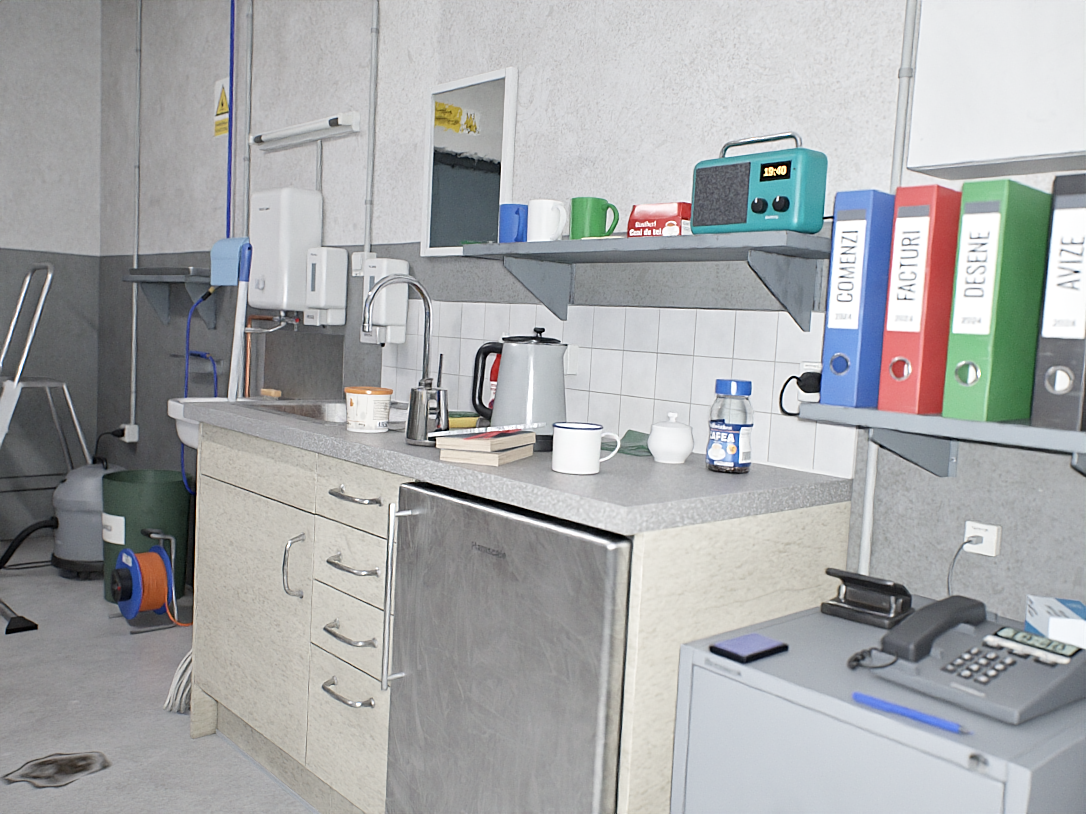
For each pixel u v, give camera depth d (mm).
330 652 2056
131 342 4456
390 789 1818
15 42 4440
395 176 2845
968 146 1451
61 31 4560
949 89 1471
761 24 1897
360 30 2972
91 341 4774
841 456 1773
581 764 1437
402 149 2816
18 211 4510
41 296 4221
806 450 1827
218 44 3716
